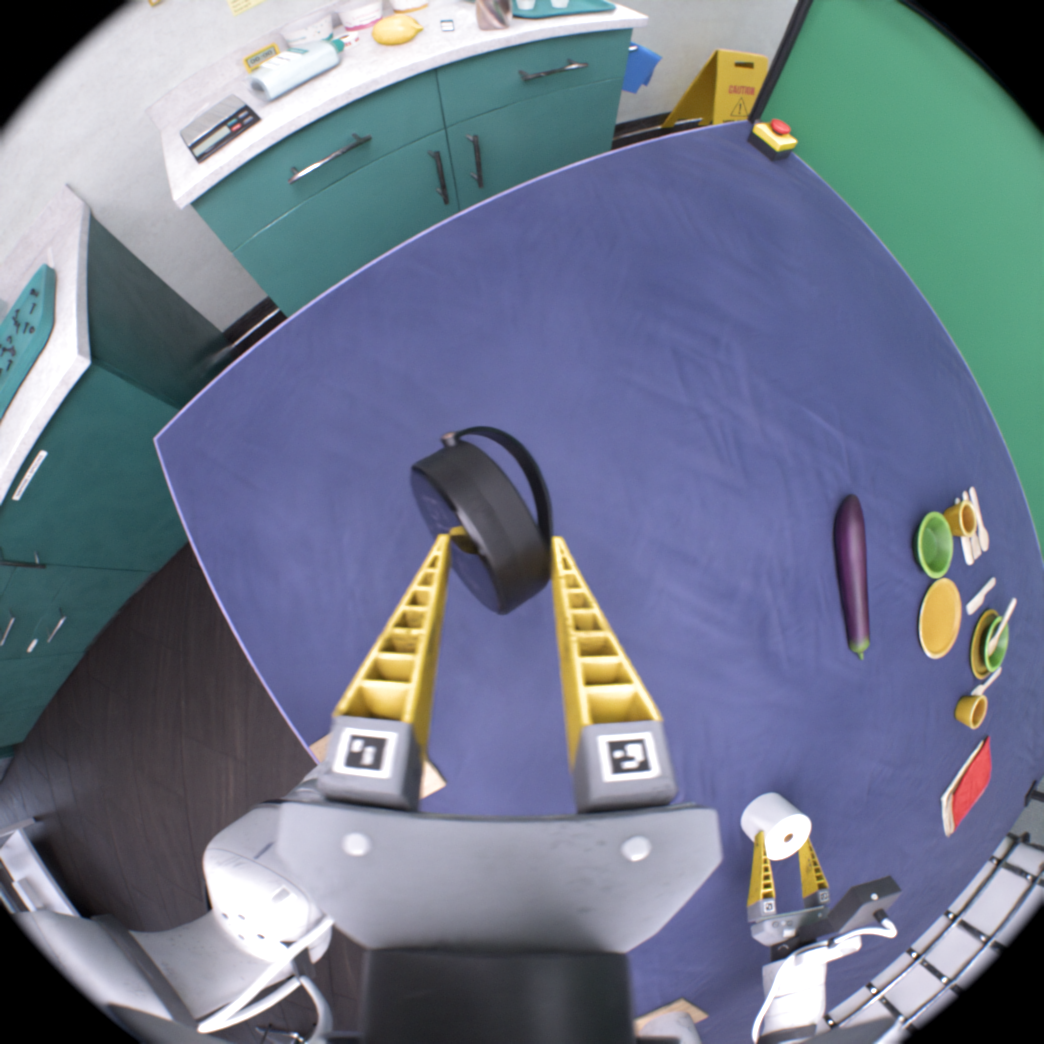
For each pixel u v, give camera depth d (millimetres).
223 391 564
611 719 134
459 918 65
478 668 520
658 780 99
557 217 594
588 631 150
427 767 494
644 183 605
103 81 248
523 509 180
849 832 476
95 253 550
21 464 446
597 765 104
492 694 516
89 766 1169
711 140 626
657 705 512
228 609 527
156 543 1062
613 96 809
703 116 1432
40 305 395
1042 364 372
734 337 569
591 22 518
